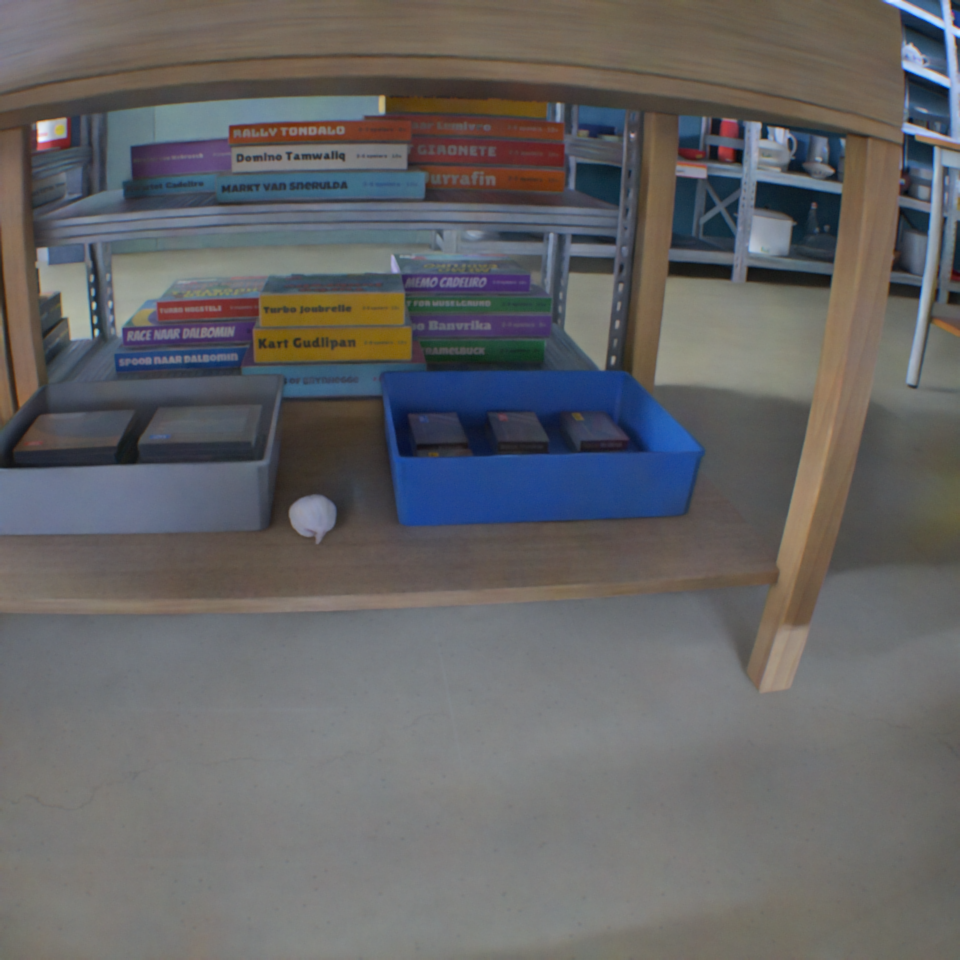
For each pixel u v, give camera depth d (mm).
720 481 1437
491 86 684
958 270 3878
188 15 519
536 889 653
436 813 737
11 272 1109
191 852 668
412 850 693
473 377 1168
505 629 1018
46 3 486
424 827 720
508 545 897
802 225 3677
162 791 735
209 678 903
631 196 1274
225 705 863
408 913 626
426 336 1556
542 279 1834
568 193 1491
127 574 810
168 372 1500
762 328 2525
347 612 1040
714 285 3136
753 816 724
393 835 709
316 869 665
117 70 529
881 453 1595
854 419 751
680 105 743
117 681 882
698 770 789
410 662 951
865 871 635
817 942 565
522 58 570
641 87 590
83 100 575
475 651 975
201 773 764
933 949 512
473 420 1194
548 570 852
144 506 869
